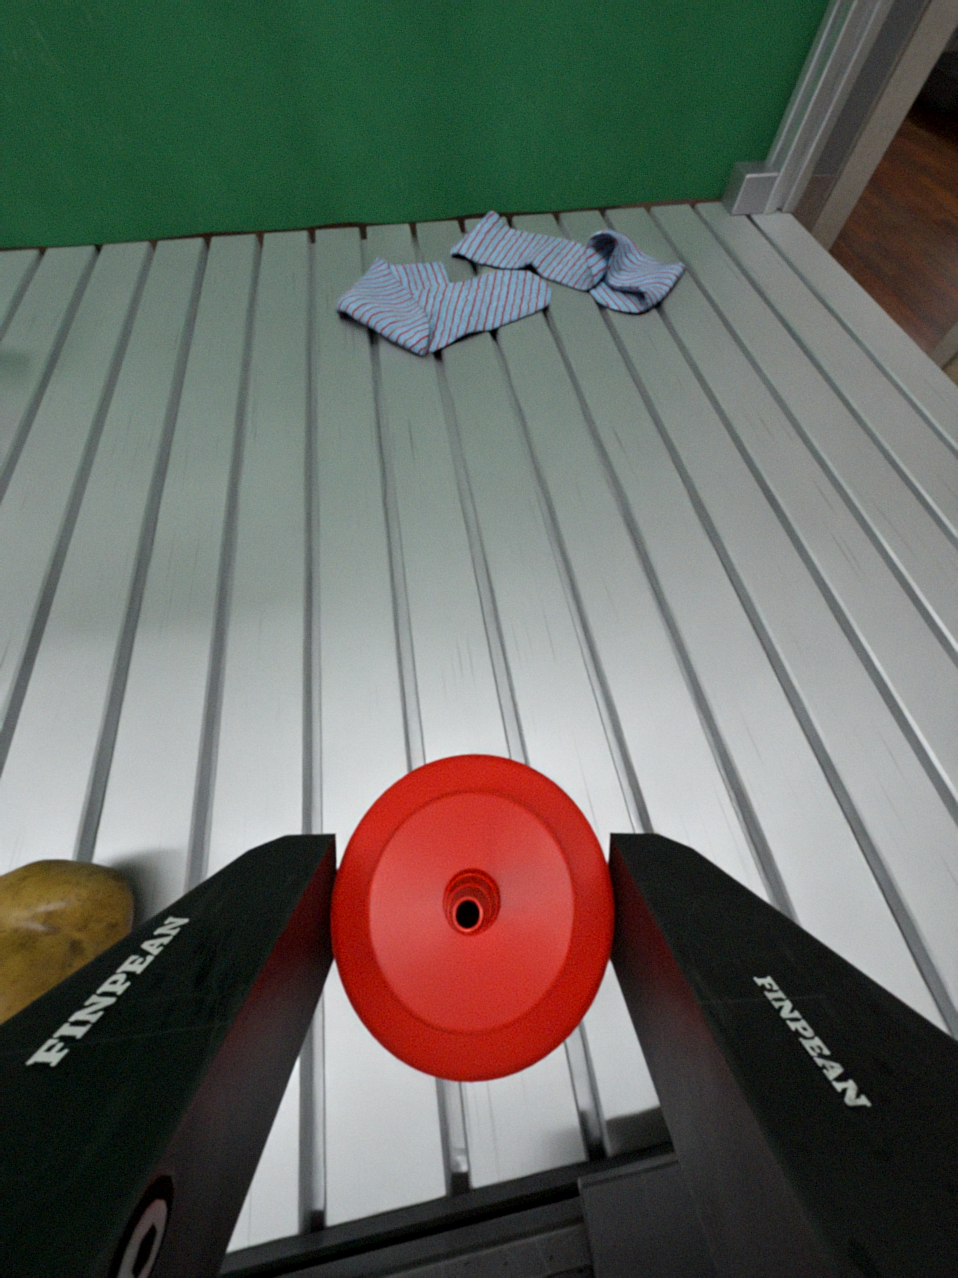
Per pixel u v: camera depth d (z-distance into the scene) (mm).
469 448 362
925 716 268
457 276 473
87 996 56
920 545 324
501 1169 182
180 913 70
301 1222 175
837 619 306
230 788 245
